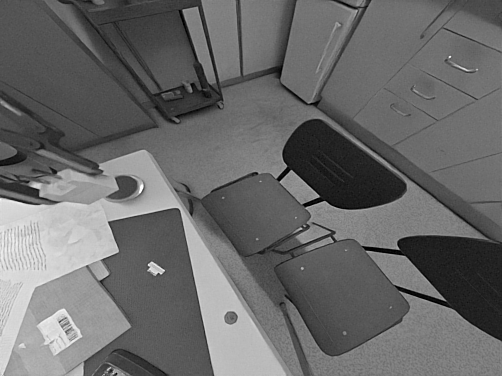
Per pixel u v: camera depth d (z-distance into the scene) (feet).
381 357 2.471
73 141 3.539
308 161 1.421
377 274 1.659
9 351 0.692
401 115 3.006
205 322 0.763
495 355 2.508
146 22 2.952
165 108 3.999
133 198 0.962
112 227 0.925
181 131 4.222
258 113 4.548
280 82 5.130
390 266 2.997
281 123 4.410
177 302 0.786
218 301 0.798
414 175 3.668
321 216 3.362
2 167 1.197
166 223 0.941
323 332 1.462
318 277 1.636
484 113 2.205
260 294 2.775
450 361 2.468
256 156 3.947
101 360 0.695
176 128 4.261
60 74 2.445
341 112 4.170
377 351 2.499
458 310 1.210
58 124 3.085
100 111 3.199
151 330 0.740
